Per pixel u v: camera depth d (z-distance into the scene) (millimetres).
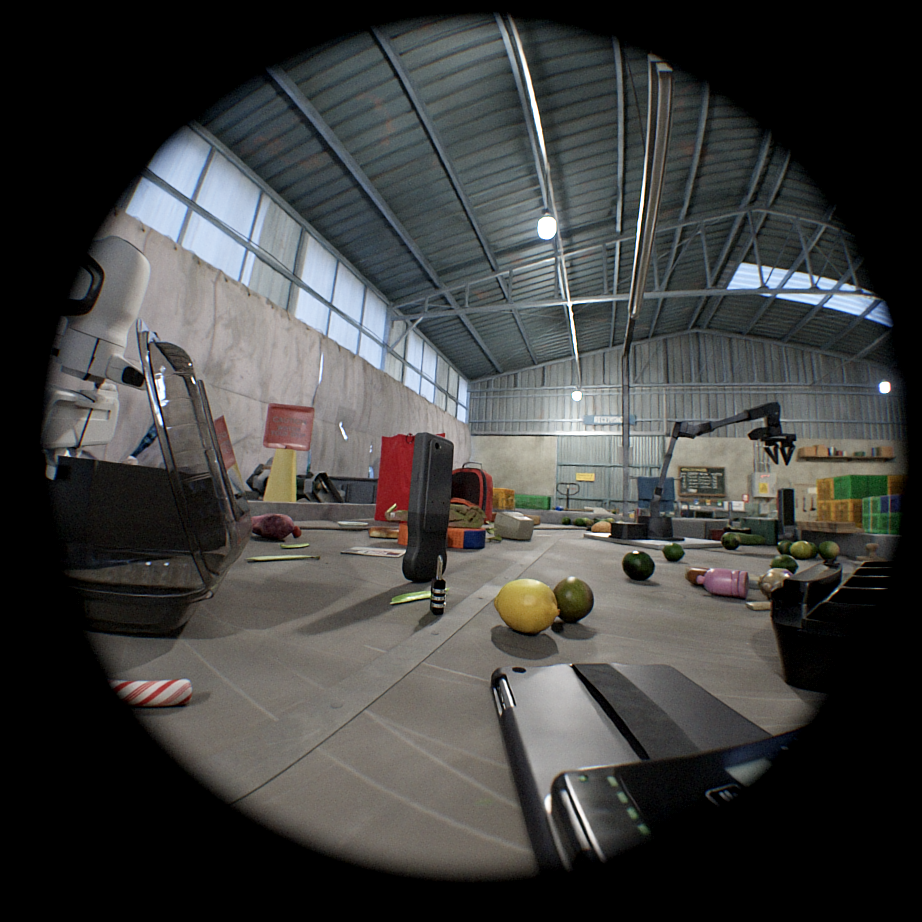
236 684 213
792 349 8536
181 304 3033
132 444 2685
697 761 113
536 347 9568
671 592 553
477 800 140
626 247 6099
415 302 6974
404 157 4033
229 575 485
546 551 989
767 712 199
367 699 216
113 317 407
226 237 3599
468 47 2901
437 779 152
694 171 4411
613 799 98
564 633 361
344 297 5566
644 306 8167
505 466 10224
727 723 177
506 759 169
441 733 188
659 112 755
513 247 5839
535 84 3335
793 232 5359
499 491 3107
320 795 133
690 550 1148
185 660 231
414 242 5426
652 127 826
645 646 328
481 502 1889
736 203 5180
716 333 9029
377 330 6447
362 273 5954
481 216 5127
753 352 8695
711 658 296
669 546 896
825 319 7218
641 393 9481
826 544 903
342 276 5497
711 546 1241
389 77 3111
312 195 4330
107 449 2498
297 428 2089
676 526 1651
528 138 3975
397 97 3324
